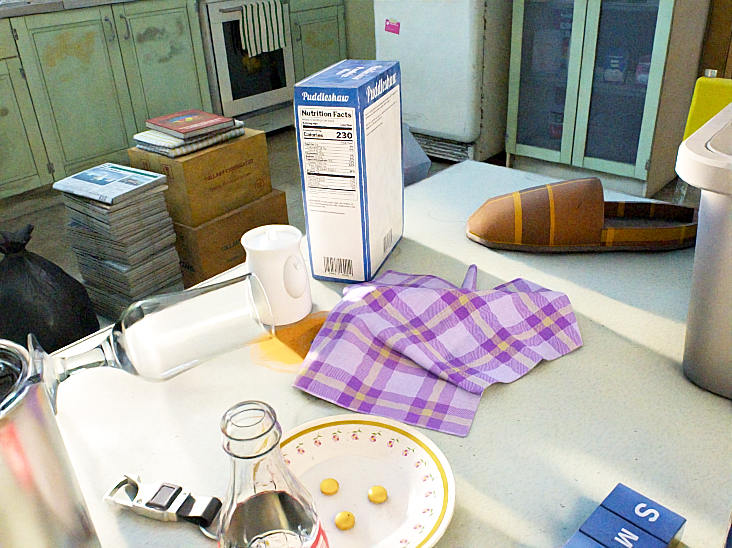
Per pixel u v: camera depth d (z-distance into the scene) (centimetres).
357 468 45.6
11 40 267.7
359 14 398.1
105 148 313.2
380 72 65.4
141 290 198.5
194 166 198.1
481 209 79.0
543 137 295.2
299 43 384.4
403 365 56.6
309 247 69.9
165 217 199.3
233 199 214.9
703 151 43.4
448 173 100.2
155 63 319.8
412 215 86.3
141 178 195.8
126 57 307.5
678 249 73.6
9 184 284.1
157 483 44.6
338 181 64.8
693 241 73.5
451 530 41.1
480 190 93.2
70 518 31.1
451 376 53.6
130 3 301.3
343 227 67.1
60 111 291.8
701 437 47.2
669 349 57.0
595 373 54.5
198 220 204.8
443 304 59.6
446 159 337.9
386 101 67.5
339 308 60.1
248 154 215.3
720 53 270.8
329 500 43.2
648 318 61.5
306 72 395.4
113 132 313.9
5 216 291.9
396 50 309.4
